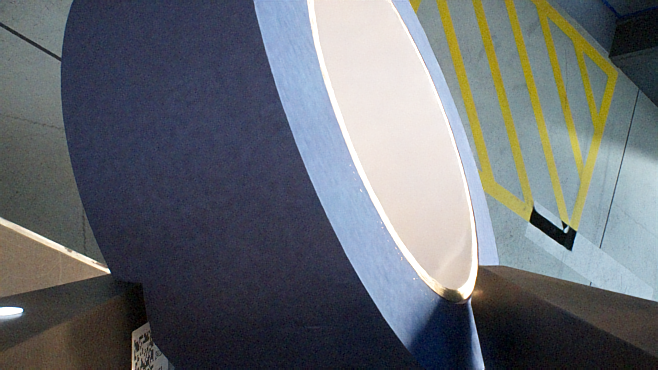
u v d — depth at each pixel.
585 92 2.371
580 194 2.316
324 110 0.099
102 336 0.082
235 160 0.090
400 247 0.109
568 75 2.322
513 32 2.175
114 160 0.098
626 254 2.453
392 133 0.181
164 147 0.094
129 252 0.099
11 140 1.327
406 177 0.178
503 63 2.139
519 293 0.099
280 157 0.087
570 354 0.077
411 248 0.167
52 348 0.067
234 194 0.091
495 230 2.070
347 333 0.095
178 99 0.093
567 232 2.264
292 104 0.089
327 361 0.100
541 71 2.241
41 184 1.354
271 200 0.089
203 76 0.091
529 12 2.228
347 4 0.163
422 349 0.102
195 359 0.105
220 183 0.091
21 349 0.060
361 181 0.103
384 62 0.175
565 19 2.335
